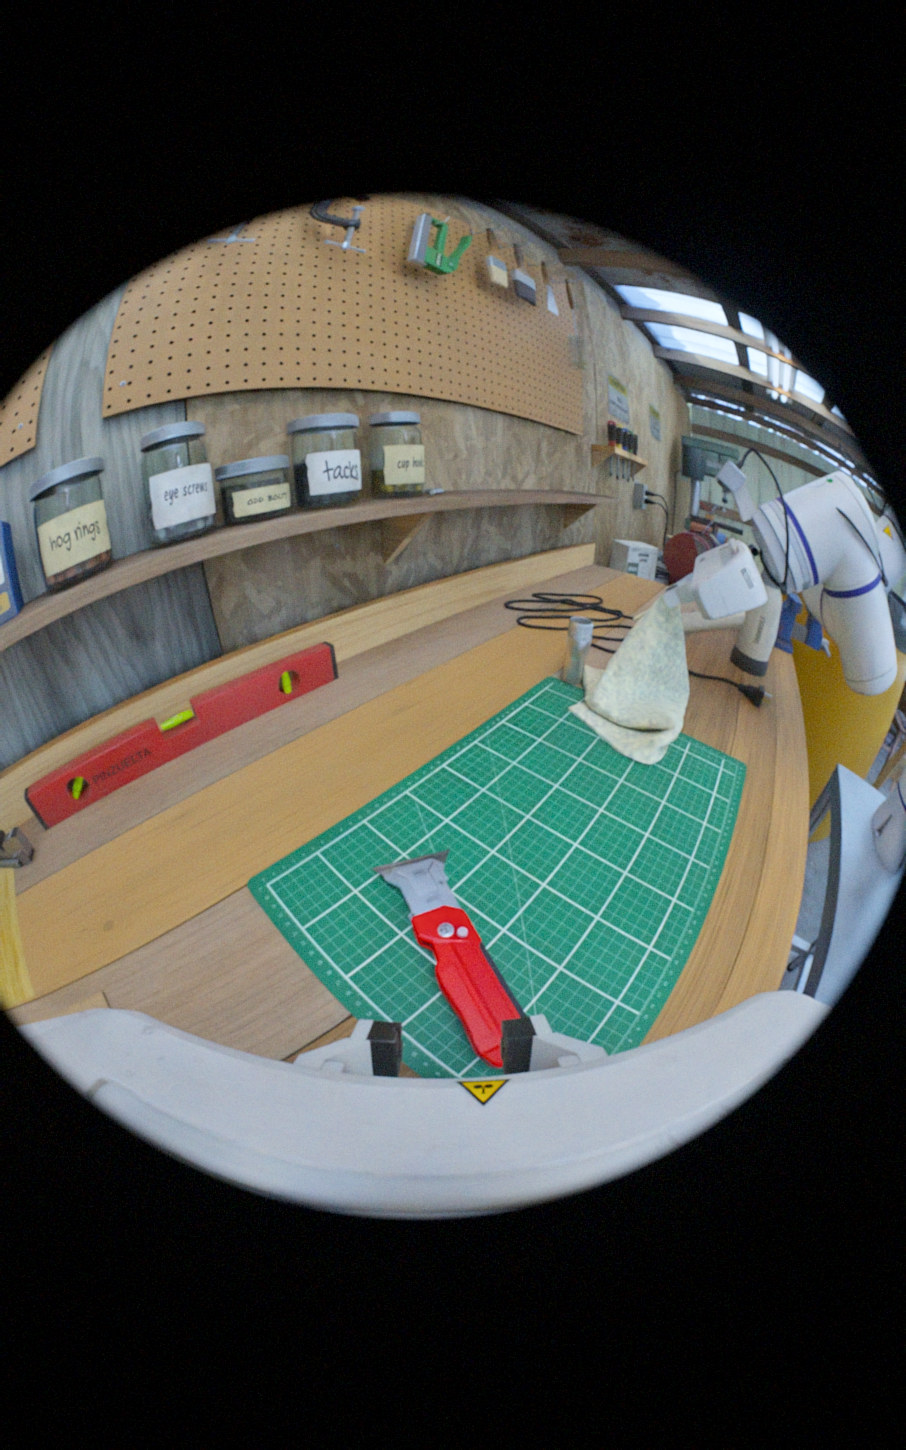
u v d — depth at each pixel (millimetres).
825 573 210
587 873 276
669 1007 169
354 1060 84
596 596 829
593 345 805
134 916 236
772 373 665
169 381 270
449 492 621
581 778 366
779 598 456
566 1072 56
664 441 1558
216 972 210
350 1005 199
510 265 443
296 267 255
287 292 282
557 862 288
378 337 413
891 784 1034
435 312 439
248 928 245
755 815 294
